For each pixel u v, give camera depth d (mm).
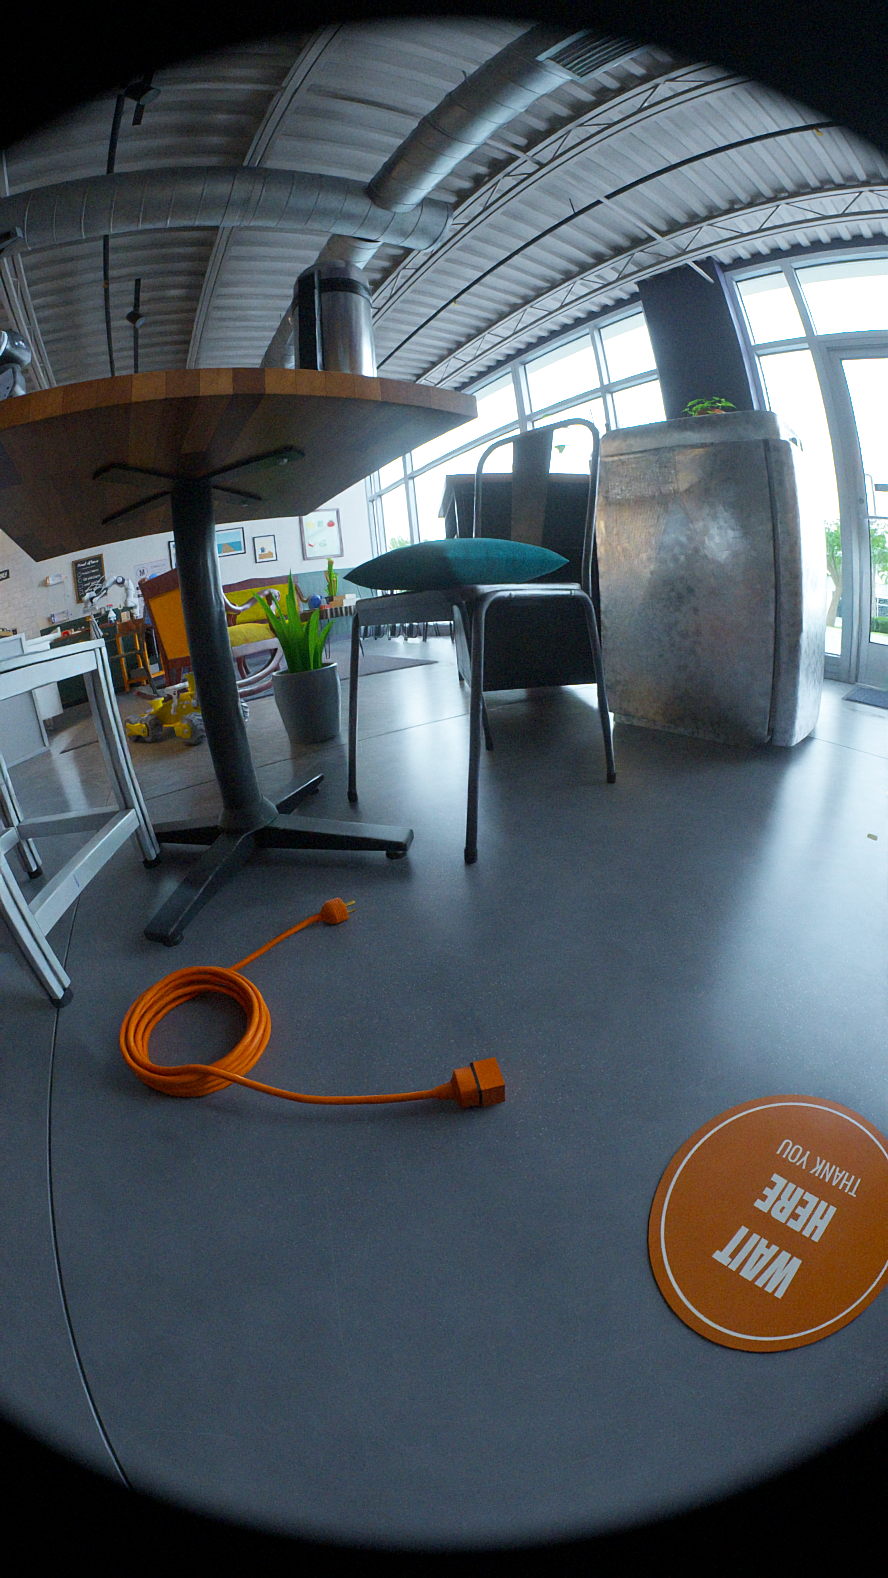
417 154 565
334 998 523
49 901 498
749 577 976
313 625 1558
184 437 431
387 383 450
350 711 1017
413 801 1052
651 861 729
